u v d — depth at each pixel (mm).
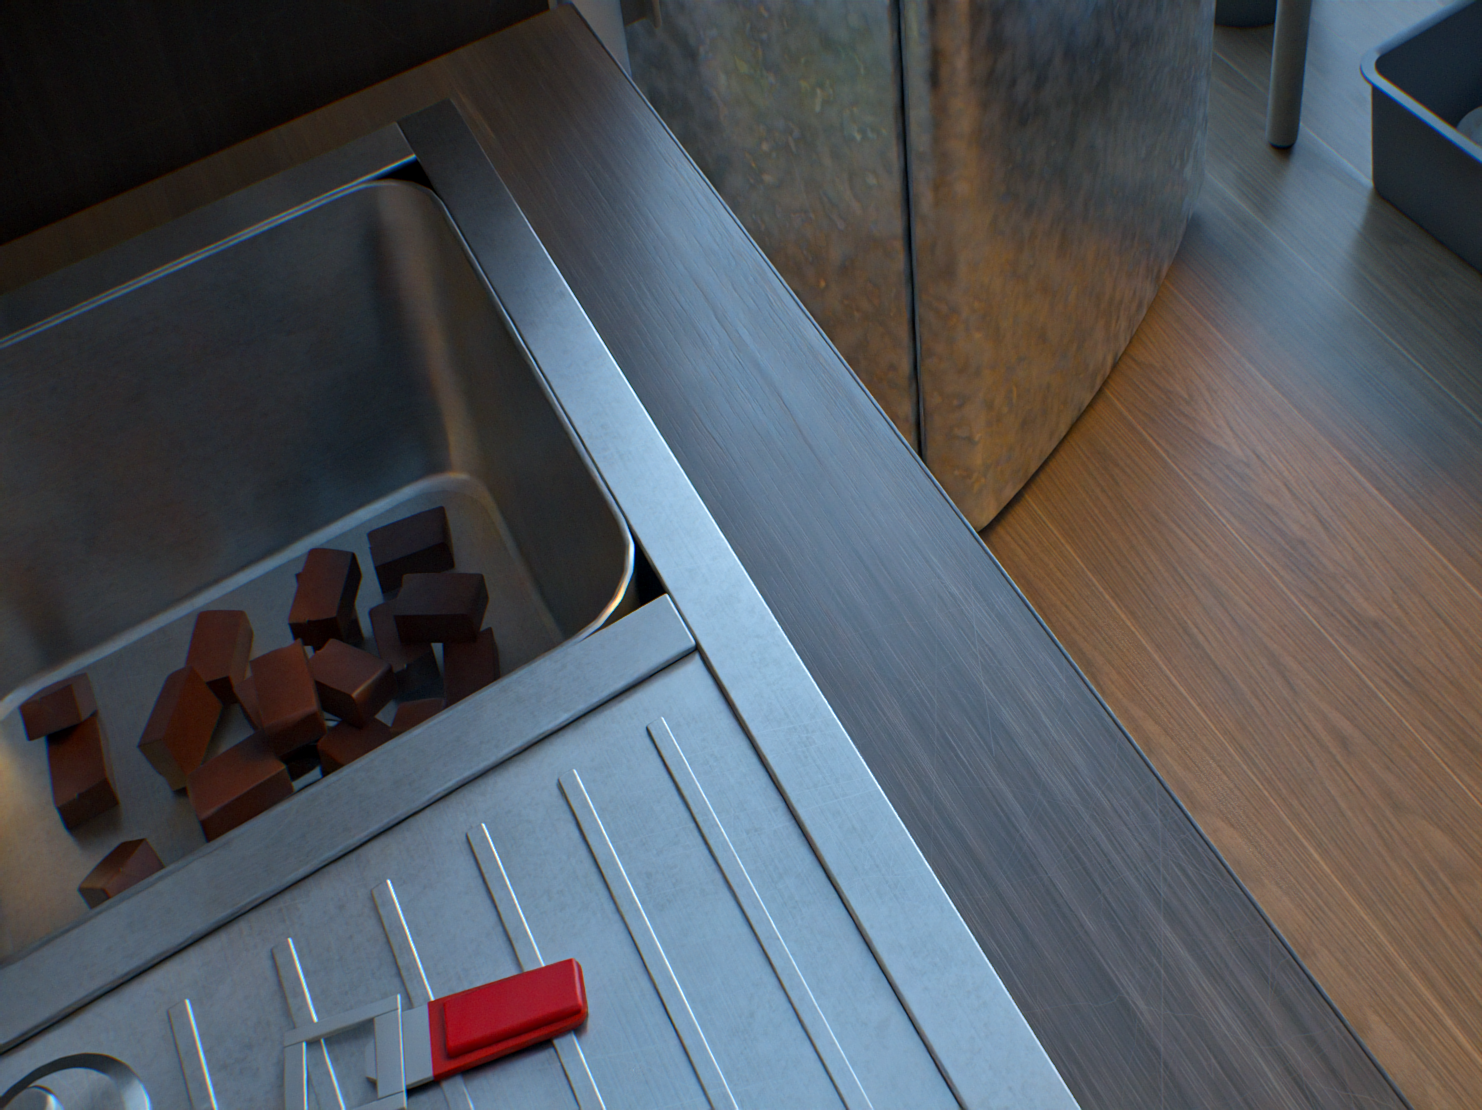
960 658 679
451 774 658
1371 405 2158
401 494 1002
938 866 620
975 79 1679
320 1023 594
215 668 907
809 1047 579
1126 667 1929
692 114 1873
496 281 845
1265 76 2619
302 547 982
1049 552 2047
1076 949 594
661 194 886
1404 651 1912
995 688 668
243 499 952
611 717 674
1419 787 1799
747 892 616
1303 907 1722
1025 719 658
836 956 599
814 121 1776
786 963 597
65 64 887
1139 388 2211
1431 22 2383
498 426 917
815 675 679
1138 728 1875
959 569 708
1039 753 647
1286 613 1959
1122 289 2124
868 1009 586
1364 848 1759
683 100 1869
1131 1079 563
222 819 830
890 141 1732
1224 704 1886
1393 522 2033
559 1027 585
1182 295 2318
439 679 914
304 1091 579
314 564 922
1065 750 647
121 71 904
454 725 672
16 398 860
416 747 667
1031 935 599
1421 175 2317
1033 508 2093
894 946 596
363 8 957
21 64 875
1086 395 2122
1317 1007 574
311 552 928
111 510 914
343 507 989
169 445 915
